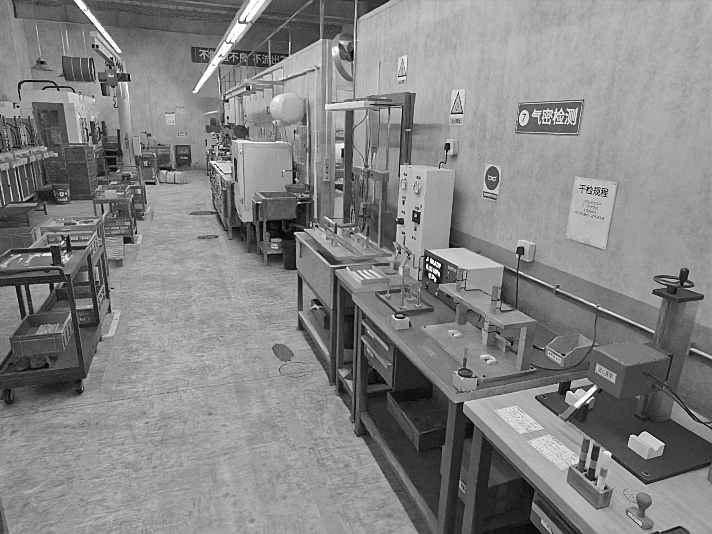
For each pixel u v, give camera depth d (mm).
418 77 3128
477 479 1581
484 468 1577
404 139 2884
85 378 3269
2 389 2876
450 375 1729
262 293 4993
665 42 1554
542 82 2084
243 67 16909
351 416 2915
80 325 3601
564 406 1528
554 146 2045
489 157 2478
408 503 2265
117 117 16020
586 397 1439
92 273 3512
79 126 12329
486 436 1517
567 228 2005
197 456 2541
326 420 2882
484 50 2451
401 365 2206
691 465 1272
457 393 1617
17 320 4163
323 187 5518
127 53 15604
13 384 2888
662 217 1608
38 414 2860
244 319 4322
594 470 1153
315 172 5480
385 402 3088
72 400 3011
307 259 3603
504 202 2390
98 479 2359
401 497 2300
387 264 3162
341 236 3658
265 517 2161
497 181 2424
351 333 3380
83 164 10118
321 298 3342
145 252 6403
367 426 2592
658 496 1181
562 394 1595
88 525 2091
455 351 1883
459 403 1672
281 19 15723
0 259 3105
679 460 1291
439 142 2939
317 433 2758
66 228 4153
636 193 1694
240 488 2328
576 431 1427
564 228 2026
